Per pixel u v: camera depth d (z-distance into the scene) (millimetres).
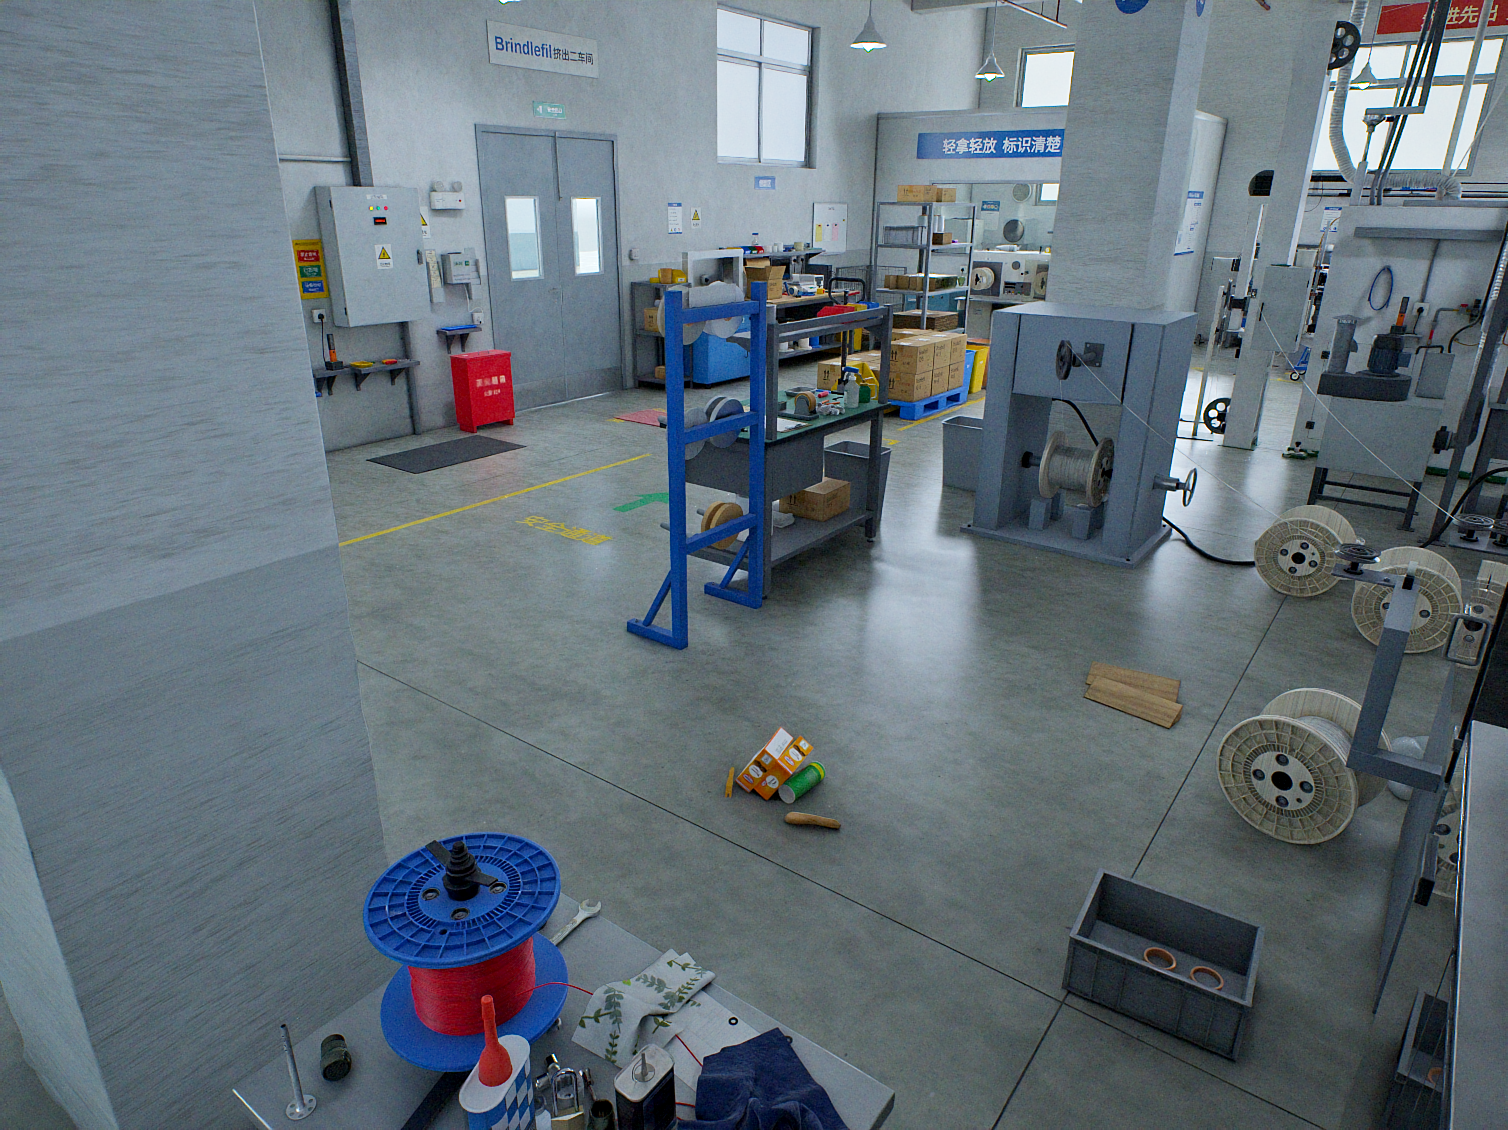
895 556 5211
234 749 1764
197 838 1745
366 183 6821
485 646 4121
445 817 2990
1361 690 3836
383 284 6997
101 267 1426
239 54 1513
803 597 4664
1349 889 2723
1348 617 4511
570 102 8242
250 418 1654
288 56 6305
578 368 9003
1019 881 2739
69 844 1569
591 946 1484
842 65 11338
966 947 2495
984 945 2503
